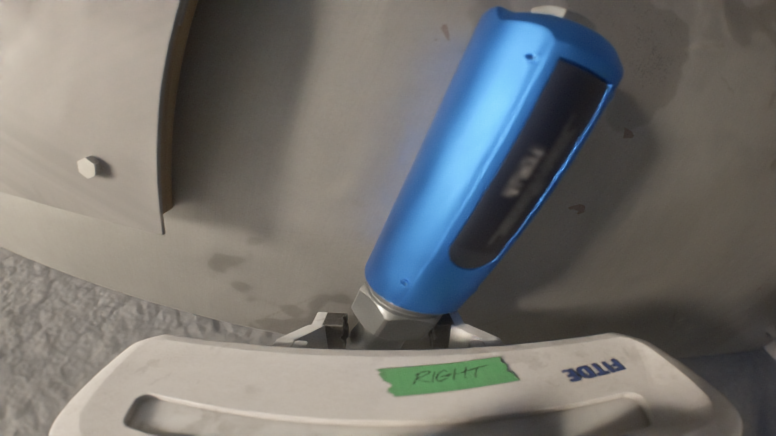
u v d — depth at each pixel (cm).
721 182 10.9
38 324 11.1
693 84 8.0
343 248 13.2
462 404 6.7
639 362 7.3
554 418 5.9
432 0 7.0
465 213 7.3
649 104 8.8
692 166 10.5
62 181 8.1
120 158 7.8
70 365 10.2
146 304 16.4
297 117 9.6
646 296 16.7
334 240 13.0
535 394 6.8
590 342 9.1
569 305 16.6
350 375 8.2
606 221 12.5
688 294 17.2
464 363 8.6
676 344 23.5
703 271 15.5
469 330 12.2
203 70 8.2
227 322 17.8
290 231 12.6
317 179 11.1
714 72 7.4
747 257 15.0
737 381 24.8
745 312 21.5
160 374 7.2
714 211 12.2
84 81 5.9
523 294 15.6
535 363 8.3
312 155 10.5
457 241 7.8
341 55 8.2
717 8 5.4
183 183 11.0
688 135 9.5
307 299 15.4
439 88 9.0
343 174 11.0
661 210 12.1
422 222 8.2
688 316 19.5
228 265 13.9
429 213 7.9
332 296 15.3
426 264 8.4
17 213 11.4
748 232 13.3
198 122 9.4
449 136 7.0
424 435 5.8
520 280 14.8
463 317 16.7
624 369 7.1
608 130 9.7
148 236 12.7
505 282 14.9
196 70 8.2
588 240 13.2
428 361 8.9
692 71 7.6
